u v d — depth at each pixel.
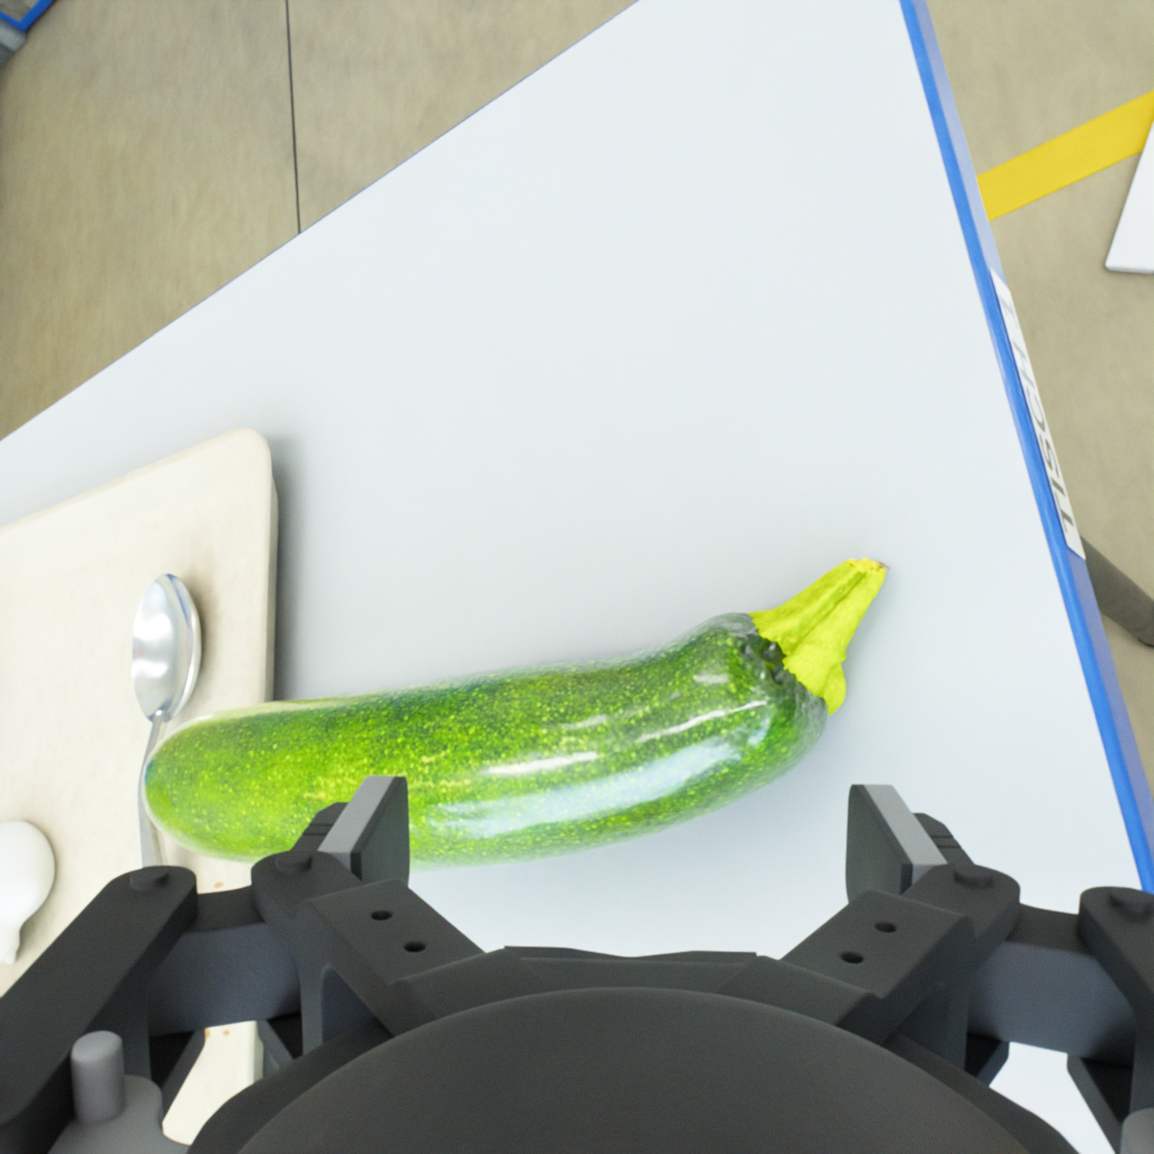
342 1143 0.067
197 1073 0.401
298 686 0.408
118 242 2.085
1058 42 1.050
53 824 0.488
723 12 0.344
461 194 0.402
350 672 0.393
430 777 0.281
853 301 0.299
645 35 0.362
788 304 0.311
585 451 0.346
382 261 0.423
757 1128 0.062
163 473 0.453
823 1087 0.068
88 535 0.502
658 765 0.261
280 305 0.458
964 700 0.262
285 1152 0.071
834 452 0.294
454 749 0.279
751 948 0.284
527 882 0.330
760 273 0.318
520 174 0.386
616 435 0.339
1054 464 0.276
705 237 0.333
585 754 0.266
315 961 0.134
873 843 0.178
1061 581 0.255
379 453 0.404
